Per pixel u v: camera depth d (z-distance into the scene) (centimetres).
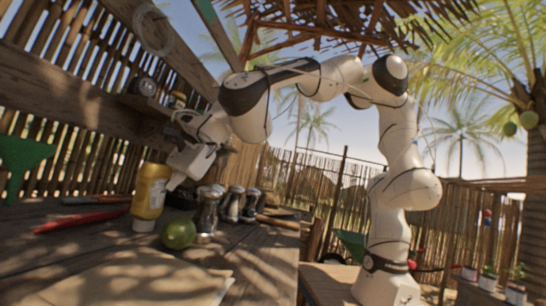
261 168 275.4
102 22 47.3
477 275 208.5
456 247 217.7
